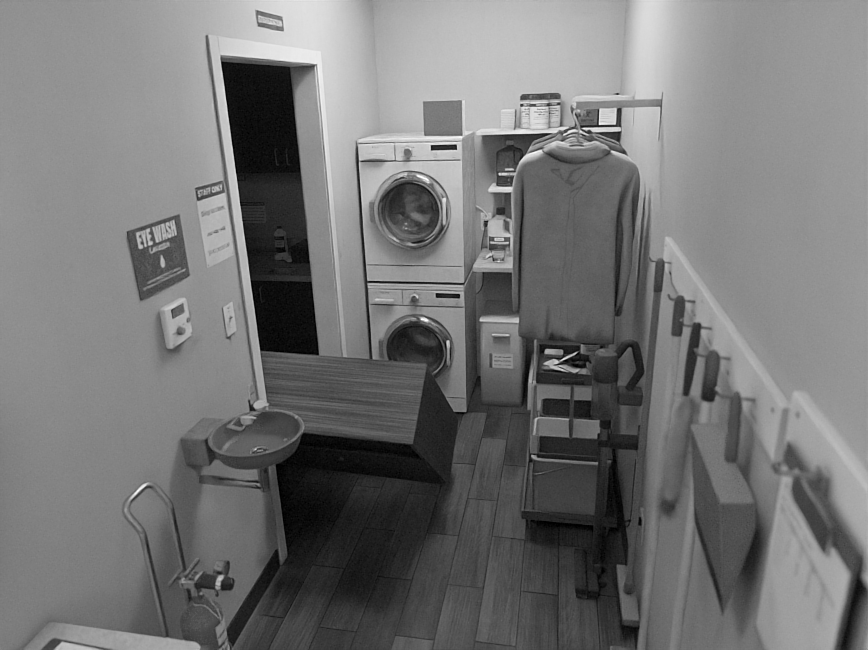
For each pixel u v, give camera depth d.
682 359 1.706
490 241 4.140
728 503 0.960
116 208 1.711
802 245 0.895
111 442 1.722
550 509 2.903
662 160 2.153
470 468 3.501
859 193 0.730
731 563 0.992
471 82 3.960
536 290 2.649
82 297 1.599
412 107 4.080
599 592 2.609
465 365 3.969
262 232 4.578
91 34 1.599
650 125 2.473
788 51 0.977
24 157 1.412
